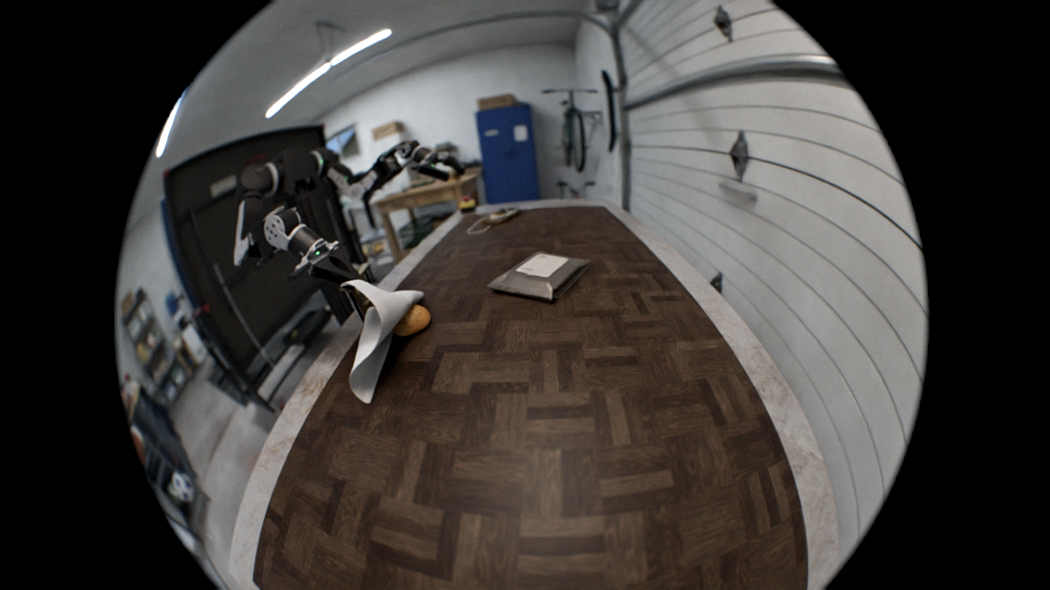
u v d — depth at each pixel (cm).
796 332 37.0
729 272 67.0
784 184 32.4
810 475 10.9
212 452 64.5
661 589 9.7
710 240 76.4
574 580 12.5
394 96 270.1
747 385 24.6
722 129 48.9
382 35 111.8
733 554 9.5
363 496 19.2
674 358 31.1
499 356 35.7
